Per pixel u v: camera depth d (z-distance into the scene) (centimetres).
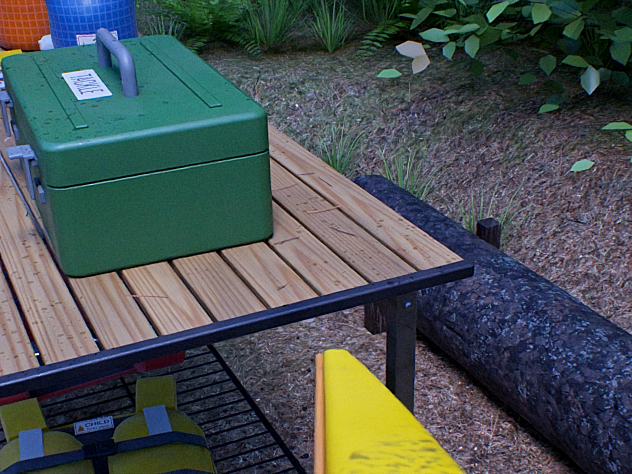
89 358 71.0
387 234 87.1
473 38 248.4
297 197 96.0
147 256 83.8
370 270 81.0
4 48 163.5
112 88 90.3
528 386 160.2
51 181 78.3
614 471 142.6
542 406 157.4
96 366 71.0
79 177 78.3
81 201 79.4
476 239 192.8
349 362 14.3
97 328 75.1
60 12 137.5
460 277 80.7
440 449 10.4
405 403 92.5
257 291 79.2
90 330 77.3
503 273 177.7
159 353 72.6
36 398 132.8
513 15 327.8
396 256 83.0
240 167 82.7
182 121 80.2
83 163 77.9
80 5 136.5
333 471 9.9
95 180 78.9
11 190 102.5
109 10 137.6
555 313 163.6
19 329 75.7
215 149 81.2
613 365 149.4
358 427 11.1
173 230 83.4
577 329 158.8
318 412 12.0
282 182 99.8
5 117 99.1
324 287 78.8
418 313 189.3
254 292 80.0
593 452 146.4
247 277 81.3
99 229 81.1
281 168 103.4
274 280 80.4
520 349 162.8
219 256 85.2
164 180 81.0
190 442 120.5
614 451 142.2
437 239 193.2
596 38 281.5
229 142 81.3
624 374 147.1
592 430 146.4
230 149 81.6
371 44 313.2
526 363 160.8
